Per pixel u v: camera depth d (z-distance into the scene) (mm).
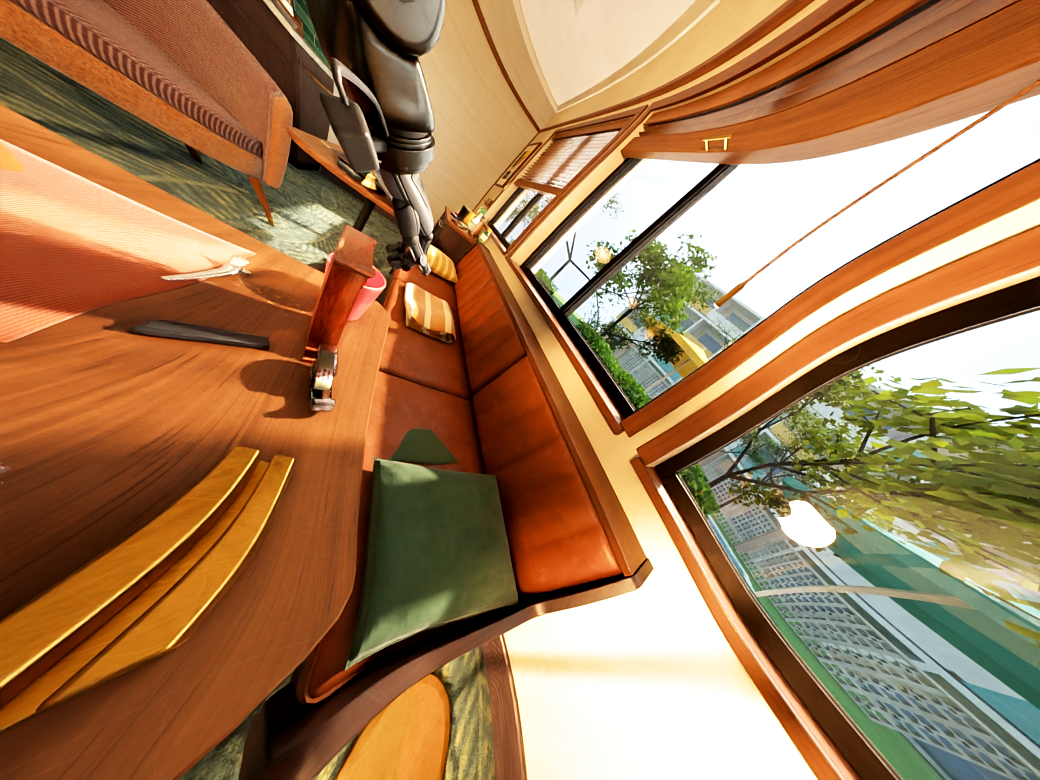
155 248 219
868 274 370
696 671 367
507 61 1939
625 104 1235
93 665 97
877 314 349
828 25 592
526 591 523
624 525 530
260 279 282
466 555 438
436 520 438
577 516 530
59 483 126
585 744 441
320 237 1471
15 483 122
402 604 314
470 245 1873
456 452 754
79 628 100
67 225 195
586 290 1108
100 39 733
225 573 119
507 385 862
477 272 1490
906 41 496
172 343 181
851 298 381
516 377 850
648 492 541
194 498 127
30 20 699
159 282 202
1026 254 305
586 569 469
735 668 340
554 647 563
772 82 644
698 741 347
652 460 574
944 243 345
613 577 462
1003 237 324
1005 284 336
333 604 160
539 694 537
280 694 355
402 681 267
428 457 661
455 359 1103
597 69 1561
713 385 536
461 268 1743
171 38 891
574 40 1556
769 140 599
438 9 99
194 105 831
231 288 245
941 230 345
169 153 1005
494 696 607
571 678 501
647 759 379
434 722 502
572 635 546
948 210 349
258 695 122
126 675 111
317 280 375
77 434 136
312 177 1909
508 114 2254
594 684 464
